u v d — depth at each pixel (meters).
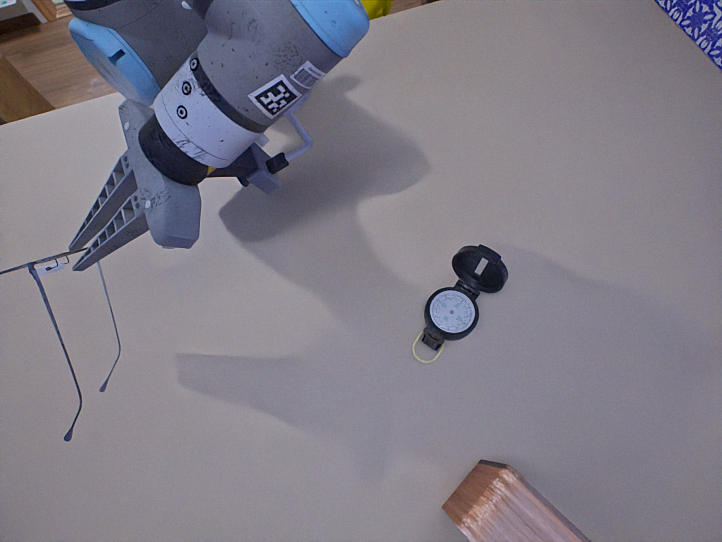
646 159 0.487
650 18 0.576
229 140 0.265
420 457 0.379
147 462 0.394
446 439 0.384
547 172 0.489
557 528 0.262
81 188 0.528
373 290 0.446
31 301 0.470
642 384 0.391
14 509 0.386
